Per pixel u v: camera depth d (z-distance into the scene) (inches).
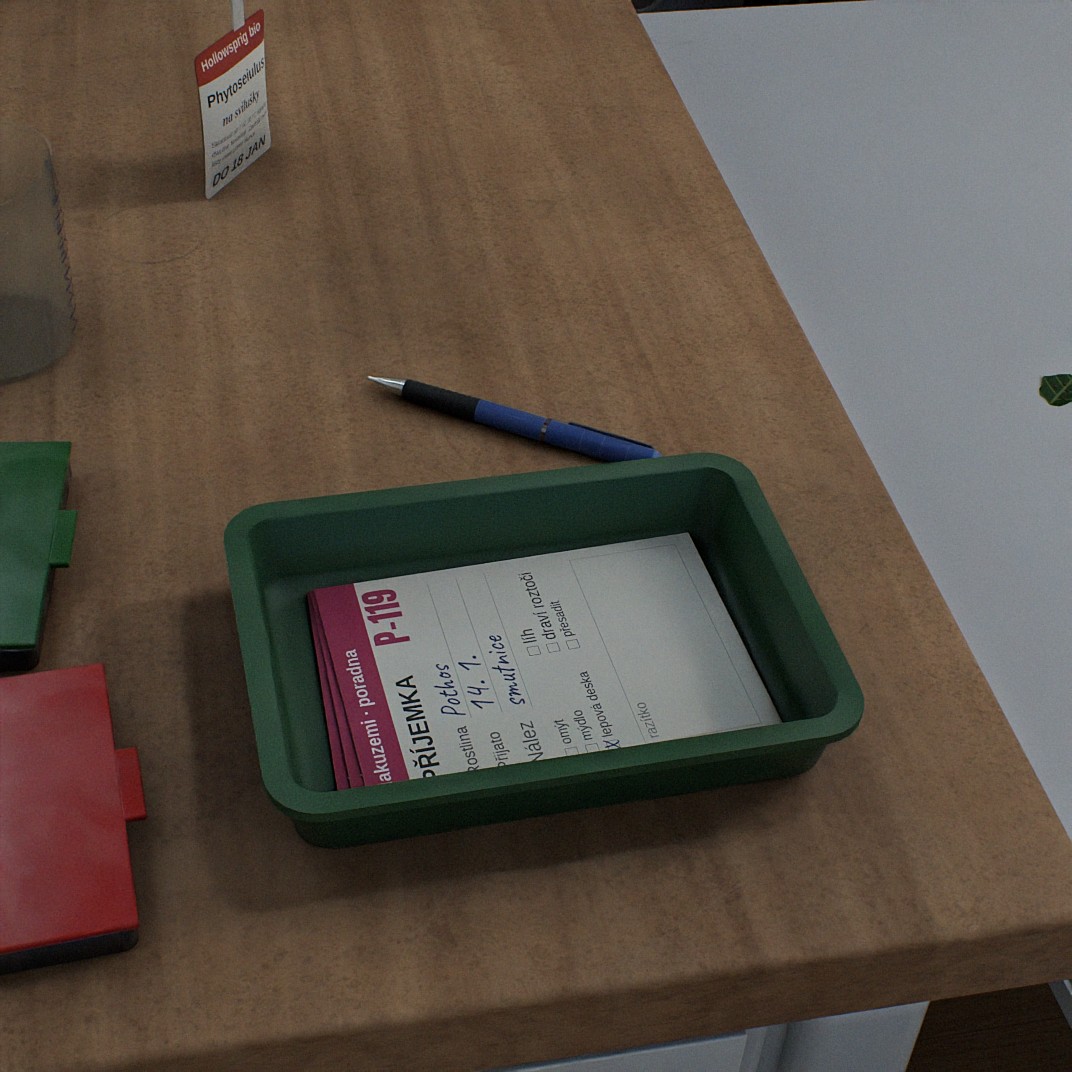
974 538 37.82
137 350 30.50
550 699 24.65
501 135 36.52
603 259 33.35
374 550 26.23
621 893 22.65
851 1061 25.61
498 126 36.79
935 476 39.28
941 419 40.81
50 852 21.90
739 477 26.71
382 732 24.04
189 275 32.23
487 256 33.21
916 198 47.93
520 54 39.16
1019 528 38.14
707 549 27.29
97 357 30.30
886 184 48.38
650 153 36.31
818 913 22.59
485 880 22.69
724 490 26.91
